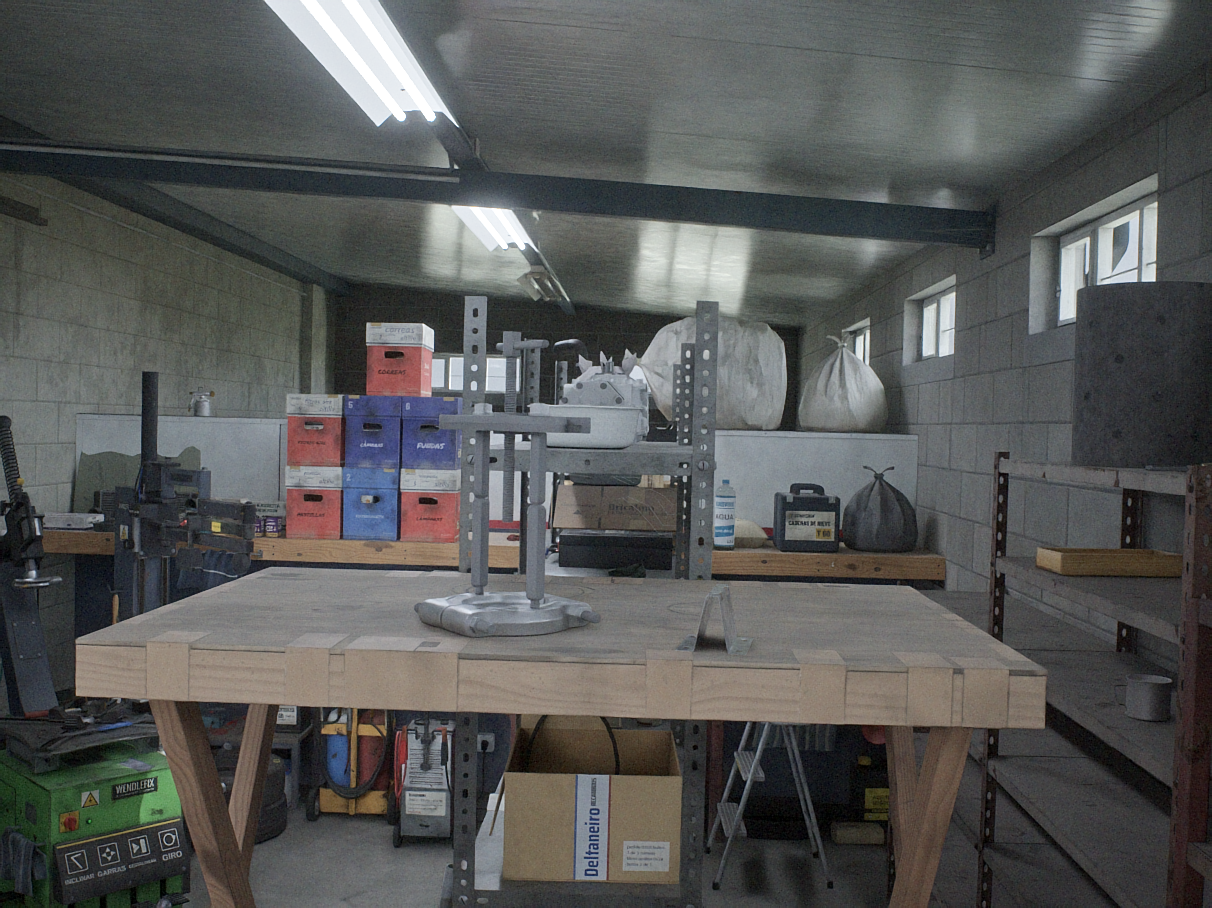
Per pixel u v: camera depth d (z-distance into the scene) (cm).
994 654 123.9
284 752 583.0
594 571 320.1
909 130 364.6
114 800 397.9
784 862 494.3
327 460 521.7
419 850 497.5
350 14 271.5
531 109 388.3
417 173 458.7
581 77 346.1
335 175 459.8
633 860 189.4
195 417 580.0
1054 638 327.2
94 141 515.6
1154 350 241.1
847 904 450.8
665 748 217.7
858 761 545.5
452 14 301.4
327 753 533.0
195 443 580.7
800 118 364.8
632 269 761.7
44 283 547.2
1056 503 372.7
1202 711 187.6
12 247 518.1
